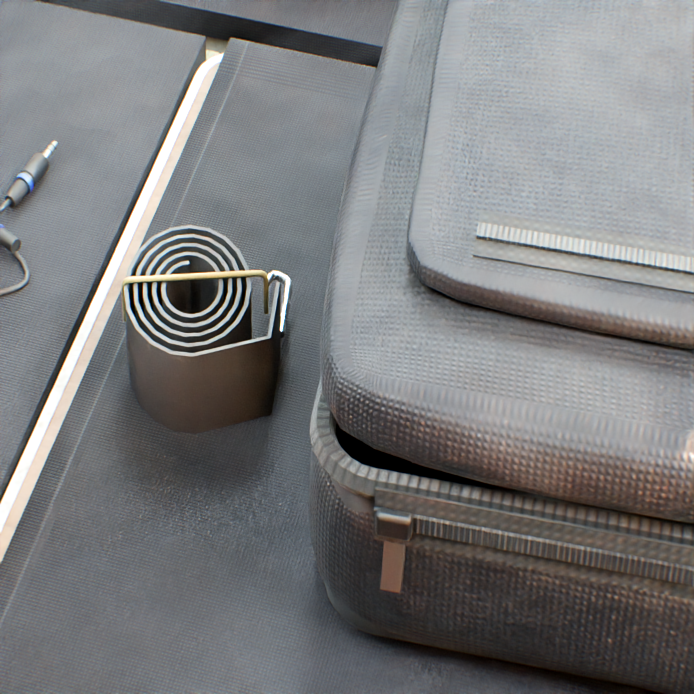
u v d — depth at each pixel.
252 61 1.013
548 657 0.736
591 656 0.728
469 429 0.679
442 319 0.700
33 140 0.967
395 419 0.686
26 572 0.789
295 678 0.757
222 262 0.854
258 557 0.796
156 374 0.828
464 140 0.745
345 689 0.754
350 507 0.724
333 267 0.732
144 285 0.843
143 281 0.843
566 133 0.745
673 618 0.705
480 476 0.687
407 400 0.684
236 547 0.800
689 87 0.763
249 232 0.927
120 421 0.845
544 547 0.696
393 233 0.733
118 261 0.913
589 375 0.684
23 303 0.890
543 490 0.682
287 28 1.034
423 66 0.803
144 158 0.959
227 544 0.801
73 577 0.787
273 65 1.011
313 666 0.761
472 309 0.702
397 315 0.704
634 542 0.688
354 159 0.773
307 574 0.791
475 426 0.678
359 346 0.698
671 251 0.701
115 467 0.827
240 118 0.984
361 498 0.718
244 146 0.970
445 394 0.683
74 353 0.872
